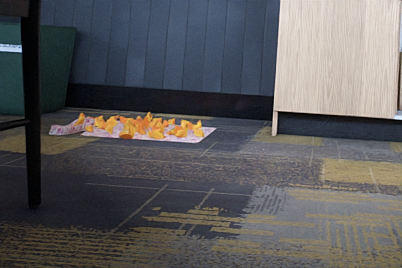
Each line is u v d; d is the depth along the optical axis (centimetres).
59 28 254.5
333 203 131.9
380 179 159.8
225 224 111.8
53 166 151.2
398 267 94.9
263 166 167.4
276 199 132.3
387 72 224.6
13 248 92.9
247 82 272.9
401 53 243.9
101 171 149.0
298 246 102.0
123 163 159.9
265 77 272.9
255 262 93.3
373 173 167.1
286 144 207.4
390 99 223.6
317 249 101.1
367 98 223.9
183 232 105.6
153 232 104.6
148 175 147.8
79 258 90.4
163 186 137.7
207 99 271.6
